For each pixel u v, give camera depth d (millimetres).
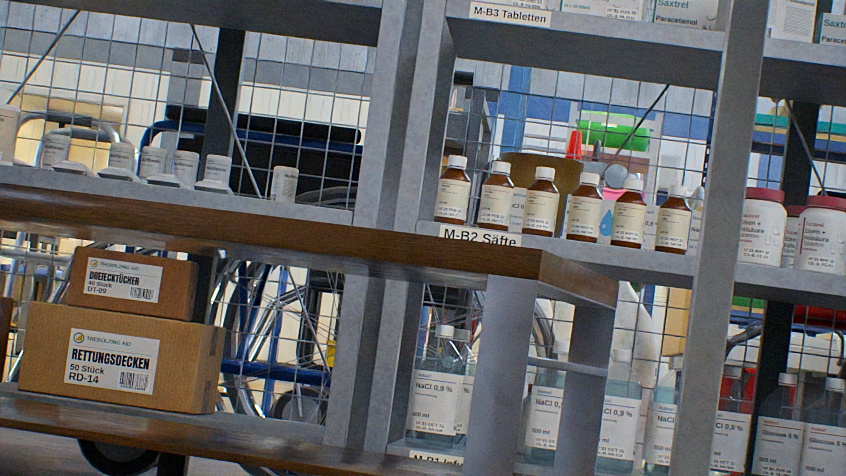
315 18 3920
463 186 3704
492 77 25162
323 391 6895
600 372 3139
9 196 2792
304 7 3809
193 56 19120
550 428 3666
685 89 25023
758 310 7637
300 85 19050
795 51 3659
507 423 2623
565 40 3779
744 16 2385
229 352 4896
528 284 2631
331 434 3664
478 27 3767
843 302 3814
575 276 2861
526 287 2632
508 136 8782
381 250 2676
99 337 3785
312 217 3690
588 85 25092
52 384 3790
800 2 3804
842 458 3638
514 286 2635
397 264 2719
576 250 3661
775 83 3942
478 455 2628
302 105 19051
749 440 4119
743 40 2383
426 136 3685
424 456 3654
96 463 4393
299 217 3691
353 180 4423
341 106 19030
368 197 3685
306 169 4427
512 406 2624
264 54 25335
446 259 2656
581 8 3709
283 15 3936
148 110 19122
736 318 7639
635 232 3684
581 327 3216
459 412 3855
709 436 2359
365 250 2680
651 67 3956
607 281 3105
